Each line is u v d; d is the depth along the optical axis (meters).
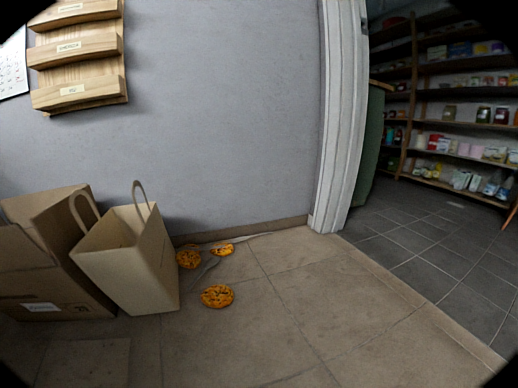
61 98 0.295
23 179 0.384
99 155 0.456
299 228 0.842
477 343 0.209
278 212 0.788
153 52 0.354
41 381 0.145
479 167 1.056
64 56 0.239
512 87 0.492
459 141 1.162
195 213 0.665
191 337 0.342
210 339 0.340
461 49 0.699
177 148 0.530
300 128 0.621
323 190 0.700
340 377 0.234
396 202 1.119
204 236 0.721
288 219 0.817
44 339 0.247
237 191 0.675
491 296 0.318
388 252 0.622
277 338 0.343
